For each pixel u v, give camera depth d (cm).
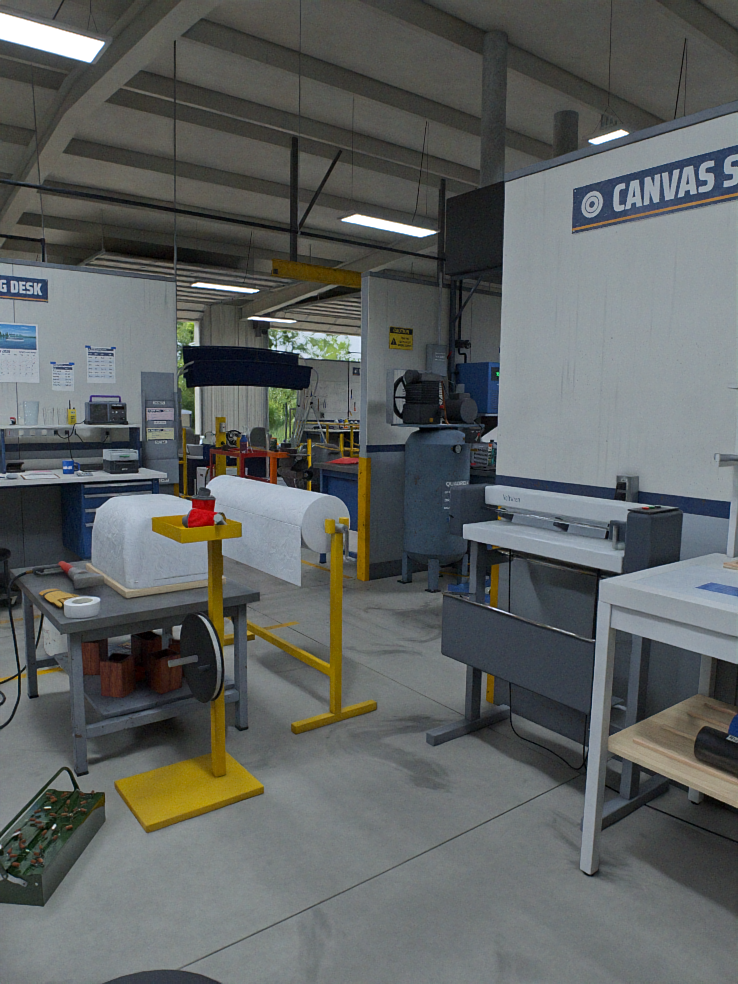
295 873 207.3
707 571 210.3
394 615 472.3
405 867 211.0
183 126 809.9
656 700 262.0
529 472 305.2
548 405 294.6
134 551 282.2
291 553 307.1
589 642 225.6
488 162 552.3
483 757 280.1
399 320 555.8
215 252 1278.4
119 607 266.8
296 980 166.9
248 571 590.7
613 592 194.3
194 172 934.5
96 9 520.8
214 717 253.0
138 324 554.6
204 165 936.2
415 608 489.5
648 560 220.3
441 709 325.1
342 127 830.2
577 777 264.8
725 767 186.5
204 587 298.9
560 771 269.3
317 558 645.7
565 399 287.5
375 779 262.3
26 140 806.8
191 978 106.9
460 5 516.2
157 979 106.4
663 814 240.2
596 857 206.6
